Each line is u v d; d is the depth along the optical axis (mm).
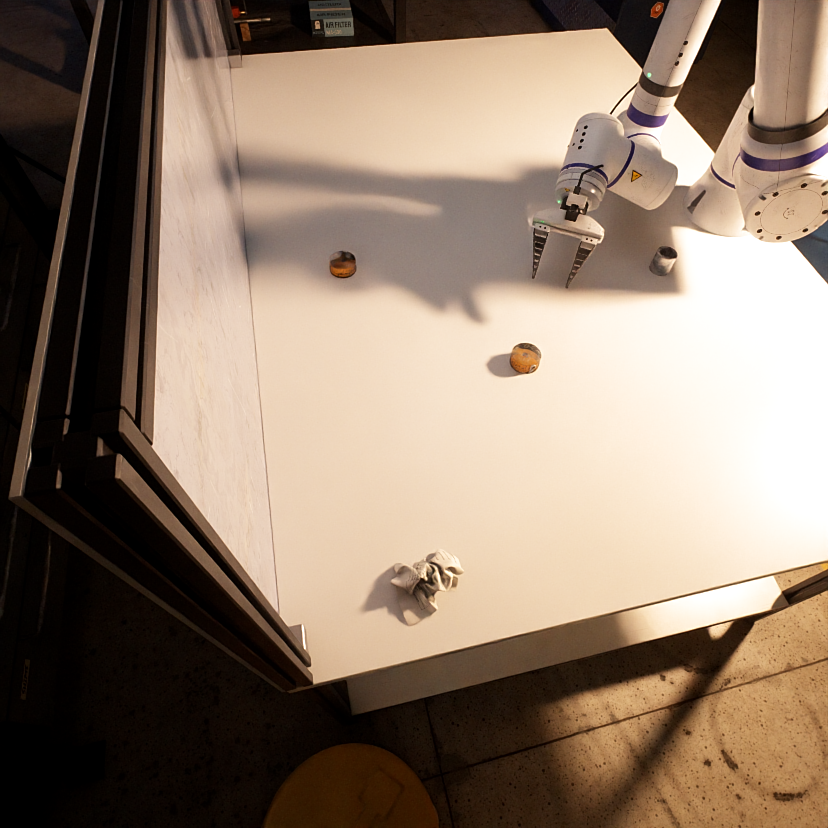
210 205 889
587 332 1189
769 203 1101
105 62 444
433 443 1029
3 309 1460
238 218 1245
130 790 1438
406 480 987
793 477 1015
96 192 357
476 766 1491
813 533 957
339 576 891
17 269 1487
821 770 1512
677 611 1501
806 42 893
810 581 1435
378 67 1767
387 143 1543
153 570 341
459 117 1626
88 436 260
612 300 1243
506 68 1790
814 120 994
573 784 1476
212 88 1188
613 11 3111
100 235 348
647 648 1668
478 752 1509
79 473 254
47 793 1429
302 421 1046
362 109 1632
